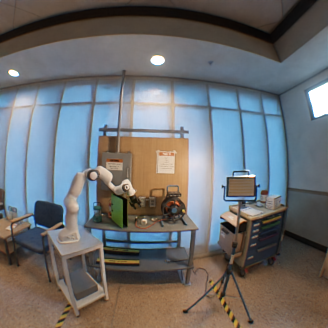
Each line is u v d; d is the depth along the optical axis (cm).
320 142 129.5
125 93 203.4
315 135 139.2
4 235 98.9
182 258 135.0
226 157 193.1
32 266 104.0
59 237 89.7
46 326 38.3
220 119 202.6
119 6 127.5
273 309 46.8
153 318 68.6
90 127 192.6
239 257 119.2
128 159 166.9
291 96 186.3
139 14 130.8
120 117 180.9
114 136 182.6
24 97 197.3
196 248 168.0
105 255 136.2
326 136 118.9
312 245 101.9
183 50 149.1
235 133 199.9
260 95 214.8
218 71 182.5
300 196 154.9
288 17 95.4
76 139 189.2
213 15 131.3
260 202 161.2
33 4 102.9
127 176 160.1
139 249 153.7
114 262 123.1
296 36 97.6
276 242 114.1
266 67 151.1
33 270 98.3
